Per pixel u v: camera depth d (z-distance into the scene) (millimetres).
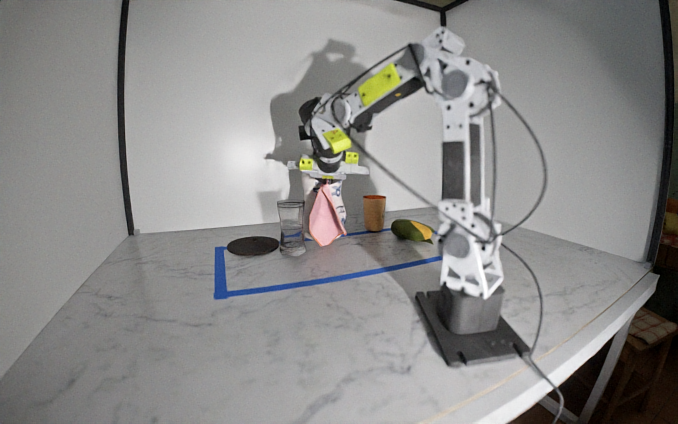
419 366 358
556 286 532
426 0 1941
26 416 205
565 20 710
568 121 772
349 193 1211
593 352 368
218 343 407
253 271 679
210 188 1021
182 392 301
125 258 718
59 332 368
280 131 1076
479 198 430
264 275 659
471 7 1069
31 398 230
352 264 722
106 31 691
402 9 1163
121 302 494
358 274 663
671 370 905
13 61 316
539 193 903
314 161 727
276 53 1022
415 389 317
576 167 764
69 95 520
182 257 750
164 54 887
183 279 619
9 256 314
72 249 522
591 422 807
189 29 900
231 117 1007
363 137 1194
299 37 1039
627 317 422
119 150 870
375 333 441
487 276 432
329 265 718
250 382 332
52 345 334
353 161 720
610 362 602
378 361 375
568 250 722
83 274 558
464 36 1140
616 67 596
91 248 619
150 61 874
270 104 1047
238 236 947
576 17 673
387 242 880
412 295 558
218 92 976
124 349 363
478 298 393
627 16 530
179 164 969
